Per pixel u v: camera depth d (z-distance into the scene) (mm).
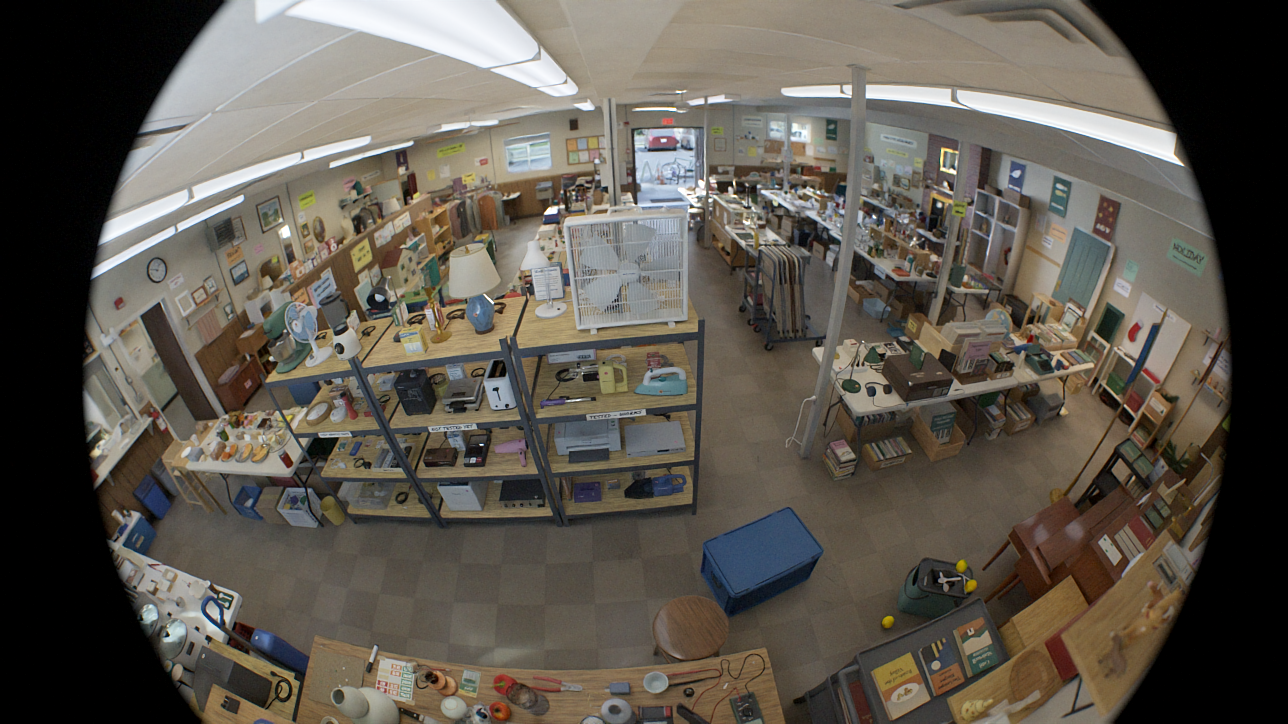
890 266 4547
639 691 1075
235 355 3876
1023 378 2584
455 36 662
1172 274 1974
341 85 923
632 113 8676
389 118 2357
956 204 3526
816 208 6993
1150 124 424
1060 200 3639
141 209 710
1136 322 2632
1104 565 844
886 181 8393
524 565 2409
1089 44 300
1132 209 2375
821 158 9661
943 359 2624
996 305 5007
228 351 3715
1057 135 1384
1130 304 2748
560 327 2004
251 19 249
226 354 3669
